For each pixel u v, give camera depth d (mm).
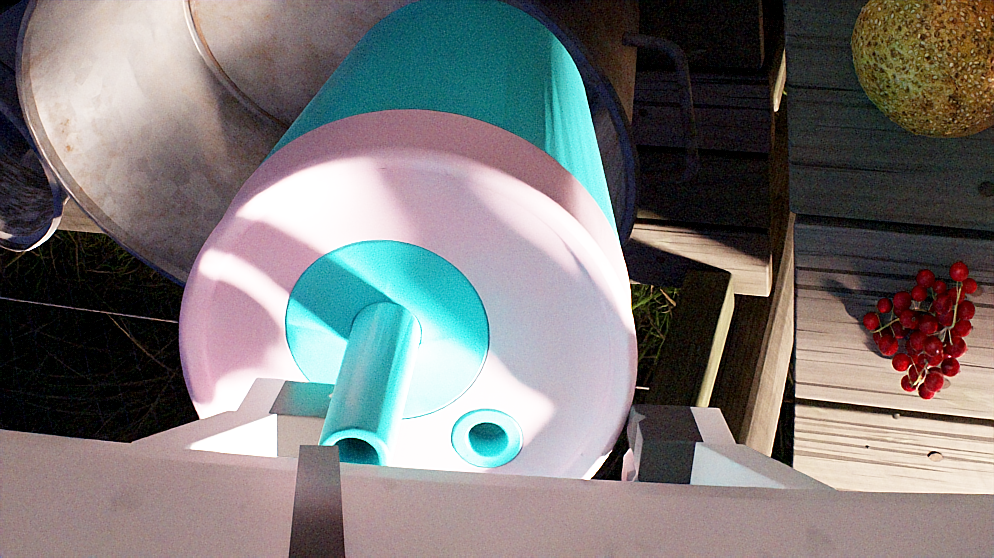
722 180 948
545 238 171
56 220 994
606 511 121
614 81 683
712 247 1004
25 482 116
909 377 552
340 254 175
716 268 1020
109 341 2418
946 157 470
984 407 564
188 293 173
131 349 2269
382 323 173
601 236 176
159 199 931
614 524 119
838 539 117
